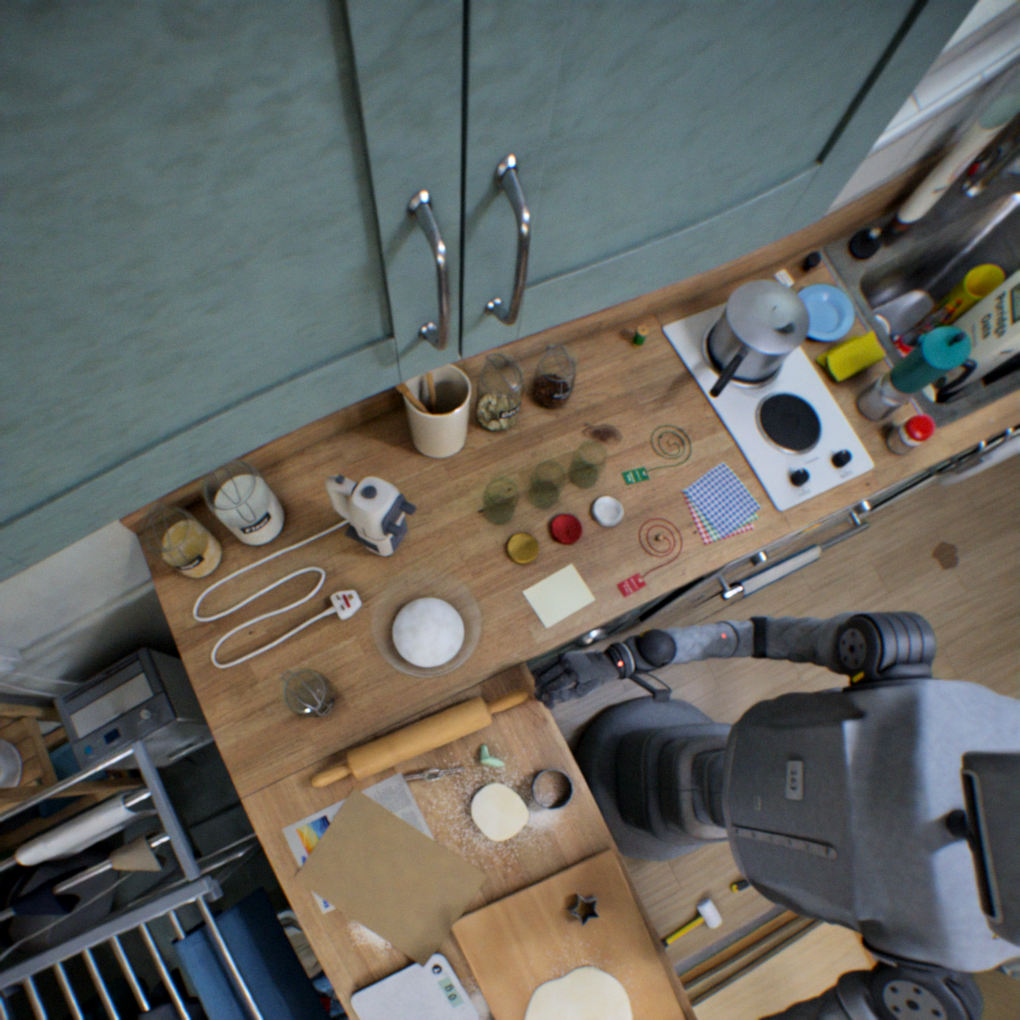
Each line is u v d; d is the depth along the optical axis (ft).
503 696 3.172
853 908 2.221
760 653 3.303
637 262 1.651
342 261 1.236
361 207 1.127
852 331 3.590
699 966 5.958
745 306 3.167
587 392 3.512
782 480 3.429
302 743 3.259
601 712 6.280
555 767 3.251
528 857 3.196
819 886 2.491
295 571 3.369
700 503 3.425
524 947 3.089
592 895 3.115
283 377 1.530
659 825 4.665
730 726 4.763
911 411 3.525
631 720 5.663
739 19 1.172
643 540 3.400
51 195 0.891
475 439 3.467
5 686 4.417
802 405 3.462
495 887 3.177
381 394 3.292
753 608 6.421
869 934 2.239
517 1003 3.053
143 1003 3.000
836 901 2.348
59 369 1.156
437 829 3.211
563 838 3.208
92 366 1.187
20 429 1.247
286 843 3.197
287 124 0.937
